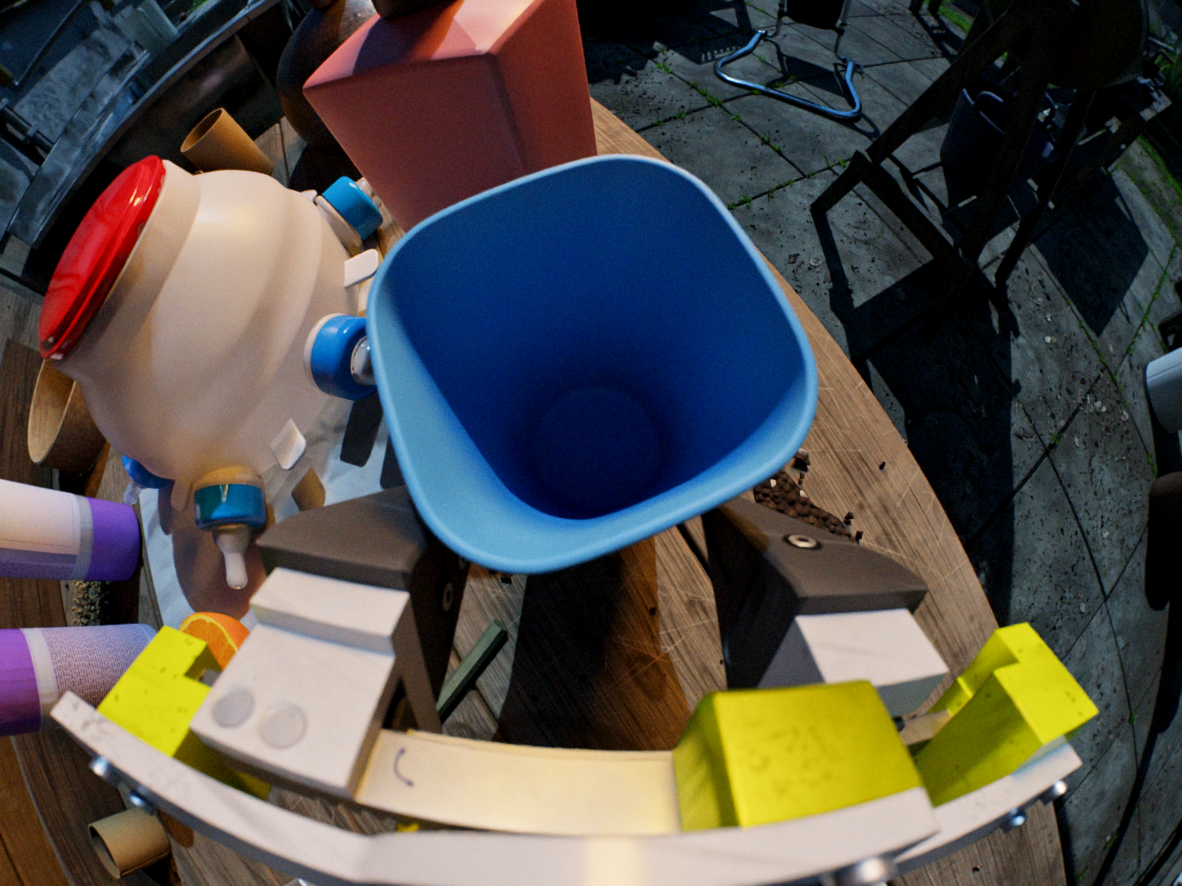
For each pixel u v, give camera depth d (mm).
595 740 161
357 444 201
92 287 91
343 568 54
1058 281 938
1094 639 691
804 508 168
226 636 155
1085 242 949
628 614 171
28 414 235
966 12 1384
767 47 1301
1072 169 804
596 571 176
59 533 144
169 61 468
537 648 172
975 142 576
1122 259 907
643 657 167
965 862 113
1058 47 235
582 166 68
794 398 62
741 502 100
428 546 62
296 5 860
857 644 51
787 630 59
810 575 60
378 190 151
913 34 1300
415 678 57
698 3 1438
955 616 150
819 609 56
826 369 183
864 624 55
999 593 796
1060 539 787
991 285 970
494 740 165
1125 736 558
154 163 105
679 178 67
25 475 217
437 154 126
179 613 195
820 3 1030
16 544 111
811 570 62
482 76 91
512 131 113
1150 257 878
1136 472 759
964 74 422
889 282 1012
